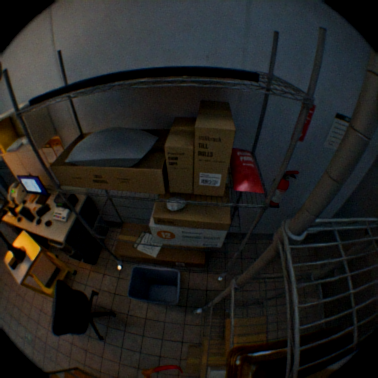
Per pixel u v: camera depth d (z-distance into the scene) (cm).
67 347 102.6
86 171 76.7
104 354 108.4
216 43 66.8
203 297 162.7
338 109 78.4
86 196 164.5
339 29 38.5
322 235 181.2
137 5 49.7
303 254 189.7
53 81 79.8
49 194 147.7
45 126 97.1
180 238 115.8
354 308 10.7
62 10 40.7
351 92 66.0
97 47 67.3
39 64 66.8
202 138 60.5
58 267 151.1
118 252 160.7
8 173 178.1
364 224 20.7
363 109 7.1
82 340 114.6
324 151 105.3
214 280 176.0
